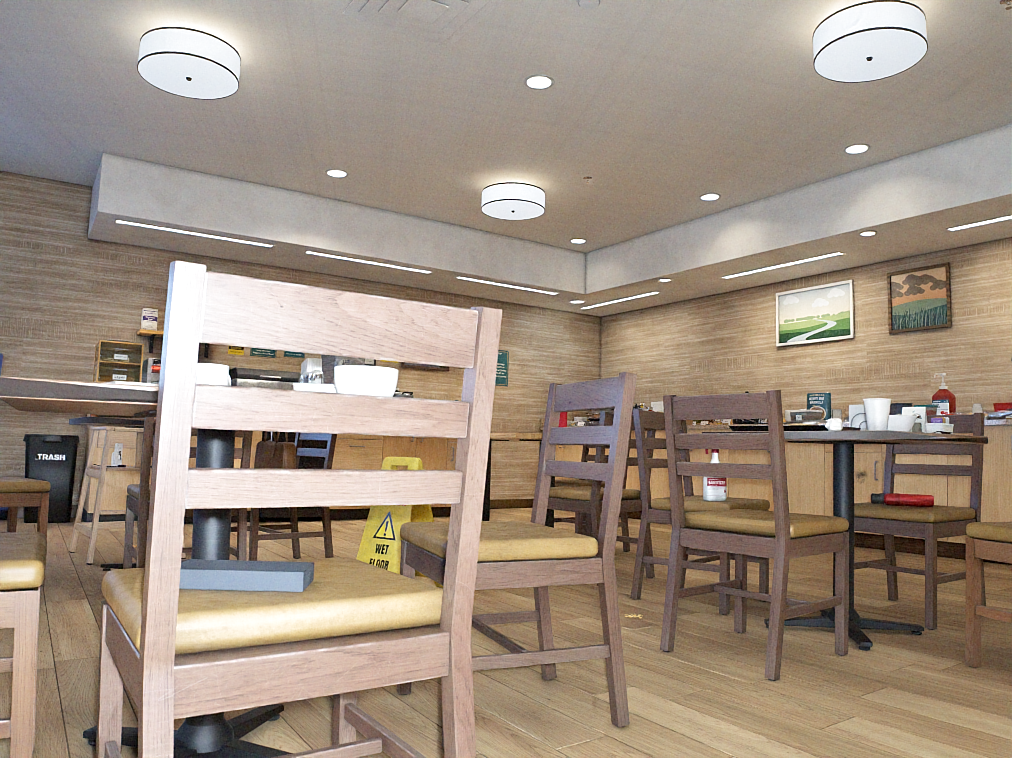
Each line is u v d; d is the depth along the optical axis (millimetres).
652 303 8221
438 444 6964
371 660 955
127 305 6179
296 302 871
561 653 1721
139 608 892
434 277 7231
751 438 2282
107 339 6078
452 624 1020
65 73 4137
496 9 3492
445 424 998
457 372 7955
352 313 912
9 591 1163
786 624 2783
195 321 802
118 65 4053
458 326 999
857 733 1728
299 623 935
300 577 1023
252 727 1632
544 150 5185
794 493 5735
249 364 6731
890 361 6034
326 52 3916
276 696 881
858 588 3666
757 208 6048
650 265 7051
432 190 6066
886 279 6107
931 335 5762
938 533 2834
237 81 3829
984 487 4573
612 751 1618
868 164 5213
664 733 1729
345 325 908
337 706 1321
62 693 1841
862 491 5266
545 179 5752
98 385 1100
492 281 7344
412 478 976
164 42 3546
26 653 1164
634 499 3949
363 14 3519
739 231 6190
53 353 5846
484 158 5360
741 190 5852
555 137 4960
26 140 5100
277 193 6050
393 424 955
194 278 798
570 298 8074
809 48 3729
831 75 3596
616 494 1797
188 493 817
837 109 4391
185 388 801
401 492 968
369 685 951
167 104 4546
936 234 5322
